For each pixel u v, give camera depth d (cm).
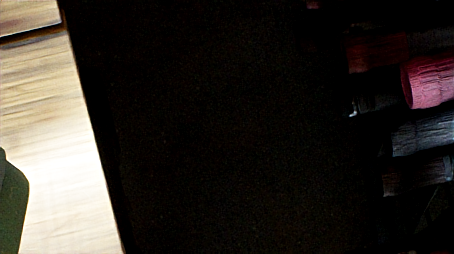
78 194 50.6
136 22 138.8
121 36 139.3
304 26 123.9
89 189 50.6
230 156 148.2
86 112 49.0
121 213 114.6
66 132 49.3
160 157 147.0
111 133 138.5
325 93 146.1
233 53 142.2
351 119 148.2
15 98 48.3
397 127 90.0
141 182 148.1
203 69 142.5
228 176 149.4
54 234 51.3
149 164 147.2
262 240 154.2
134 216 150.1
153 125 144.9
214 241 153.3
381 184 100.9
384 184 99.8
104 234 51.6
